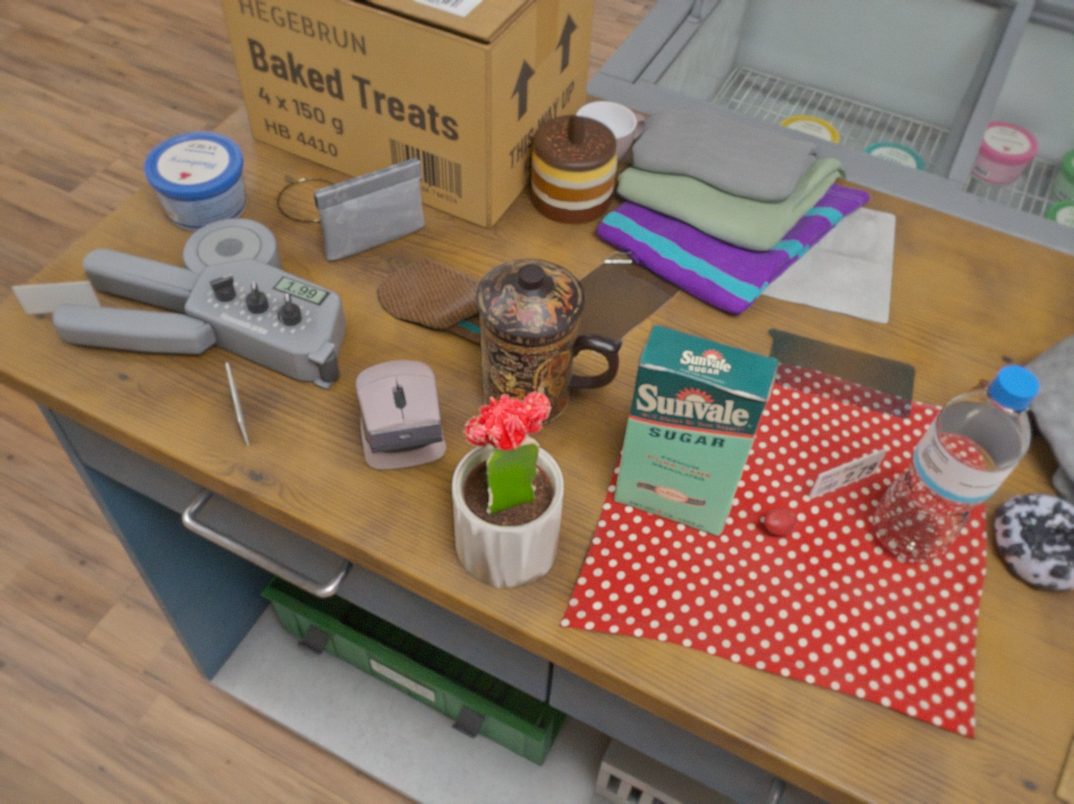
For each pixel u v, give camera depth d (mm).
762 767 695
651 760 1306
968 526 793
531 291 743
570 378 826
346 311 915
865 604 742
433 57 865
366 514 780
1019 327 935
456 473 705
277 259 918
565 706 875
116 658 1633
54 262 941
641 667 709
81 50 2712
